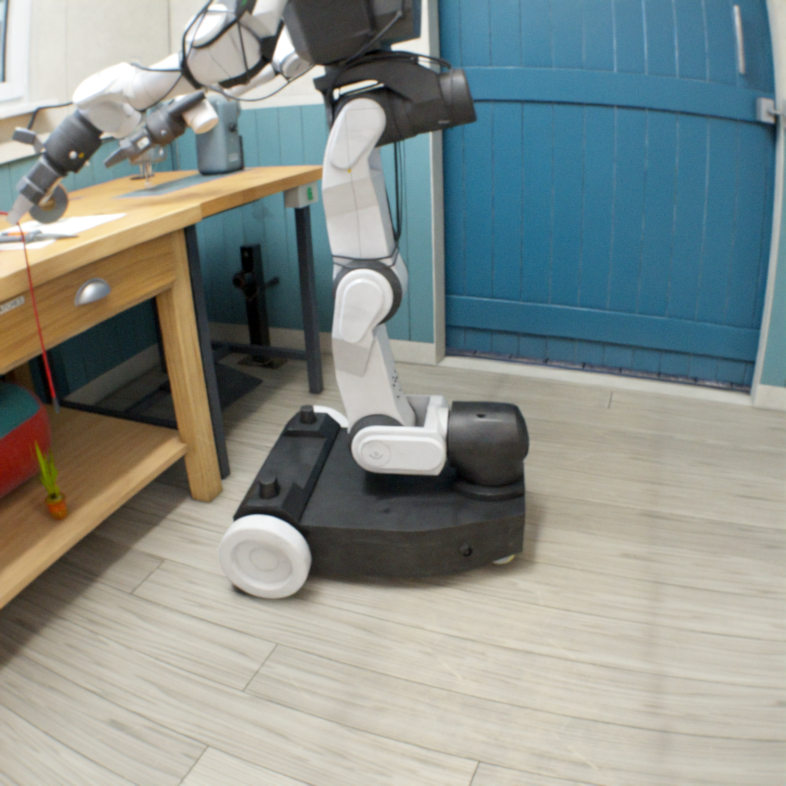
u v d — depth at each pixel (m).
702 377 2.445
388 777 1.072
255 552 1.473
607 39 2.057
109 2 2.085
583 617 1.409
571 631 1.374
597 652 1.312
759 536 1.602
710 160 2.107
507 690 1.242
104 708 1.197
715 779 0.981
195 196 1.699
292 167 2.168
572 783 1.030
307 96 2.383
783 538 1.582
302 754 1.120
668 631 1.343
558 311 2.540
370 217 1.342
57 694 1.217
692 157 2.128
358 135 1.237
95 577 1.569
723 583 1.459
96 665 1.303
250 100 1.516
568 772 1.053
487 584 1.528
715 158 2.096
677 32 1.946
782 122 1.809
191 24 0.874
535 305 2.564
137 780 1.044
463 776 1.066
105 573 1.584
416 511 1.507
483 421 1.507
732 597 1.413
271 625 1.429
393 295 1.382
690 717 1.126
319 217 2.582
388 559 1.484
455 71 1.218
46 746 1.087
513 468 1.539
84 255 1.253
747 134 2.011
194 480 1.844
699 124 2.067
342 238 1.369
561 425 2.196
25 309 1.160
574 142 2.267
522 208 2.449
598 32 2.057
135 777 1.050
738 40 1.807
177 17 2.413
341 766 1.096
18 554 1.357
